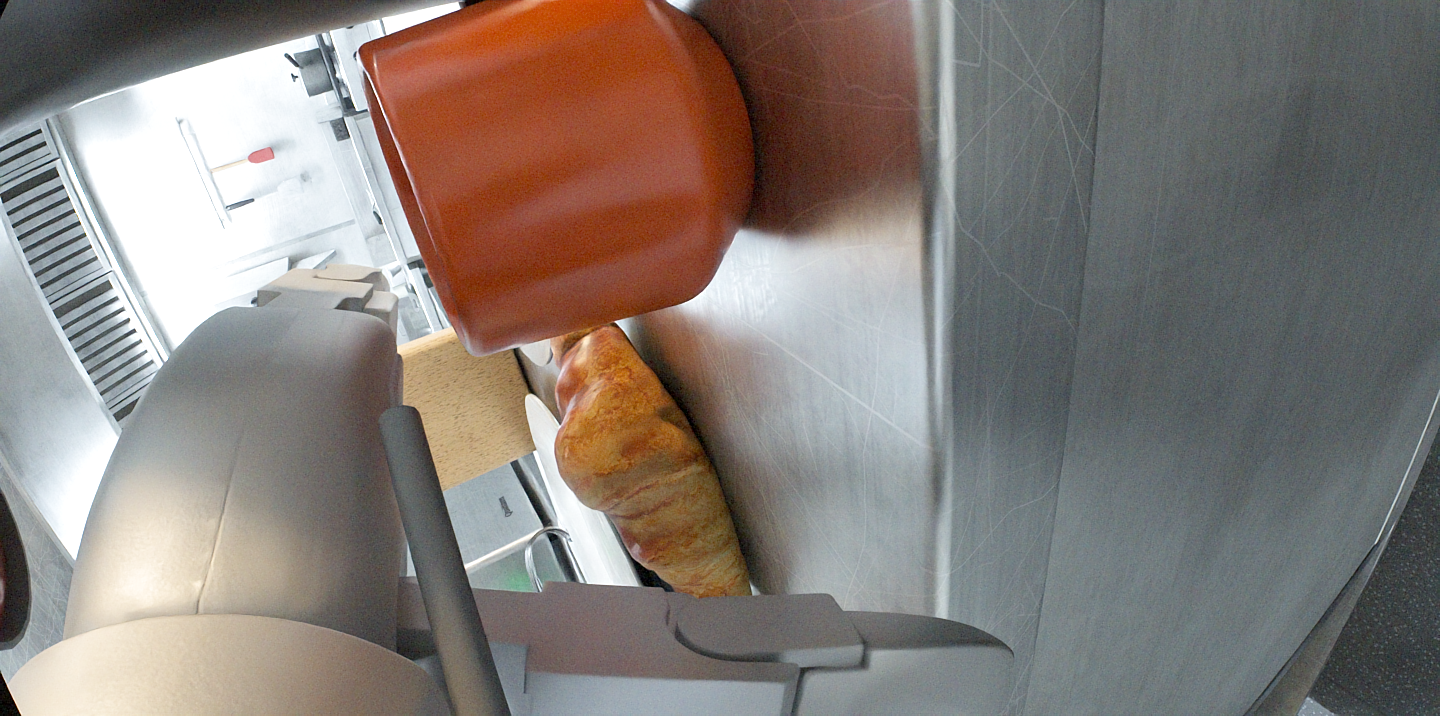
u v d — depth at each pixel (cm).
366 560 7.9
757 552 22.5
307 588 7.1
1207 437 20.8
